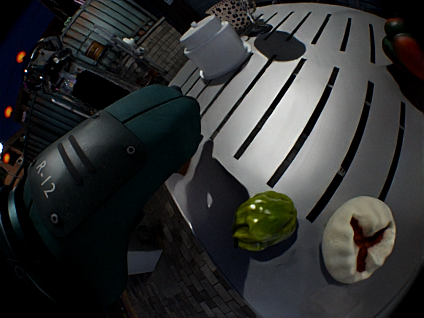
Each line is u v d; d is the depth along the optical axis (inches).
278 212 2.49
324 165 3.02
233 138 5.36
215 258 4.15
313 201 2.96
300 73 4.14
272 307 2.25
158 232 56.71
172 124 1.99
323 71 3.45
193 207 5.53
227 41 5.54
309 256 2.45
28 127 24.82
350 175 2.41
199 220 5.13
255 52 6.15
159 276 47.46
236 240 3.77
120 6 25.64
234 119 5.62
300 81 4.08
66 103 37.60
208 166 5.71
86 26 22.71
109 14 25.51
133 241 45.75
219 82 7.15
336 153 2.83
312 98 3.66
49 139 37.77
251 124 5.02
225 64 6.70
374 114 1.98
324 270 1.97
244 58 6.46
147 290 49.30
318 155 3.20
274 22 6.00
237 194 4.53
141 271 44.92
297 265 2.54
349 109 2.68
